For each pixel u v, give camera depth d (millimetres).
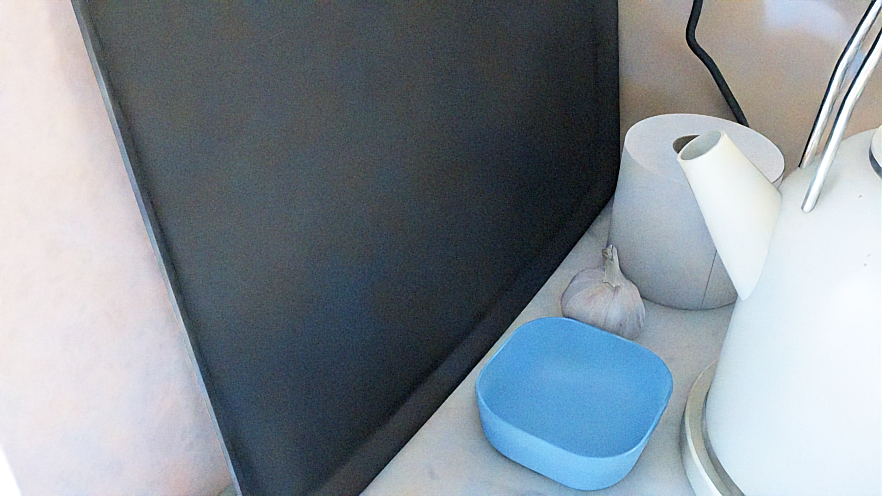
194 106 327
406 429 491
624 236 601
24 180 290
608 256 532
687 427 478
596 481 444
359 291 445
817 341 365
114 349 356
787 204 390
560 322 519
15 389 317
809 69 608
